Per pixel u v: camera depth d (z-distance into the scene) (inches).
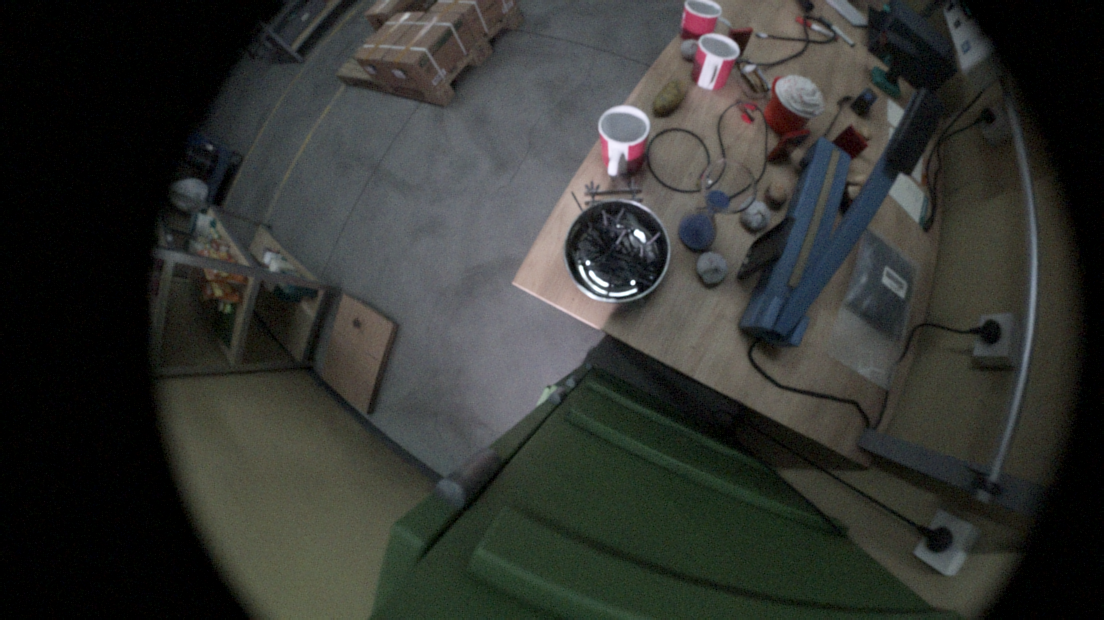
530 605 4.94
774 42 22.91
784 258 19.52
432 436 55.58
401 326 56.52
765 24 23.05
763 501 18.44
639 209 19.69
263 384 38.73
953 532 10.05
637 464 17.24
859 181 19.13
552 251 21.96
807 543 14.68
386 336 54.09
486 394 55.94
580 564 6.03
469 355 56.25
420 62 44.56
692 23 20.28
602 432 18.70
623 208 19.62
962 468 10.83
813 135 22.38
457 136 58.24
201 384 24.39
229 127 60.93
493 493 8.31
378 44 43.71
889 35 16.36
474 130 58.26
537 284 21.86
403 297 56.76
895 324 20.09
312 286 48.22
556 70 58.88
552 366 56.13
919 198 22.12
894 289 19.75
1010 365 11.51
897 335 20.56
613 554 8.11
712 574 8.82
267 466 26.65
